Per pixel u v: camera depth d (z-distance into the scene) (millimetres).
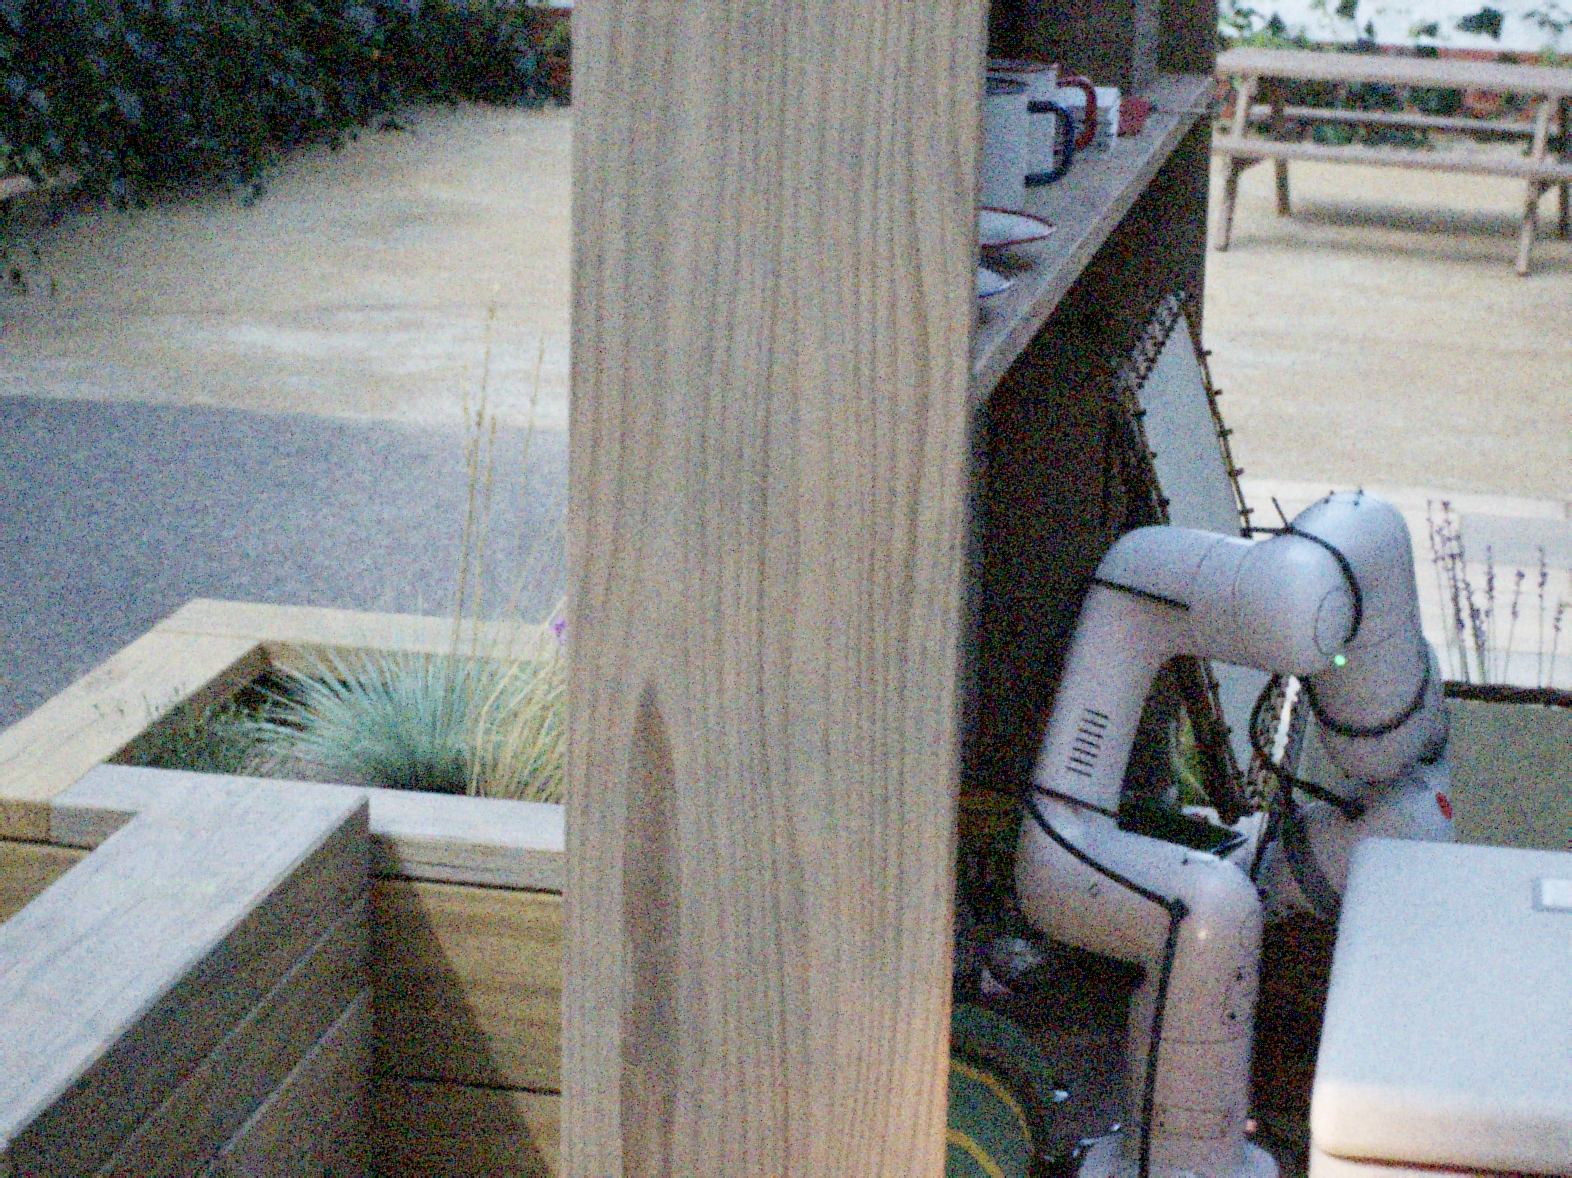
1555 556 9601
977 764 3293
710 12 1693
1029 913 2301
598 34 1706
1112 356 3181
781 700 1765
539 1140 3595
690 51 1699
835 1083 1806
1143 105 2729
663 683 1775
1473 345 12733
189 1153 3081
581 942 1816
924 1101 1799
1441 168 14131
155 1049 2980
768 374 1728
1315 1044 2569
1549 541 9770
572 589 1773
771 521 1745
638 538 1760
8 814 3630
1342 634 2256
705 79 1701
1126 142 2620
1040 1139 2355
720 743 1777
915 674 1748
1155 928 2231
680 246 1722
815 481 1736
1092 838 2284
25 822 3628
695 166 1712
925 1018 1789
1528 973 1961
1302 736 2785
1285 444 10965
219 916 3169
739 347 1728
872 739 1760
